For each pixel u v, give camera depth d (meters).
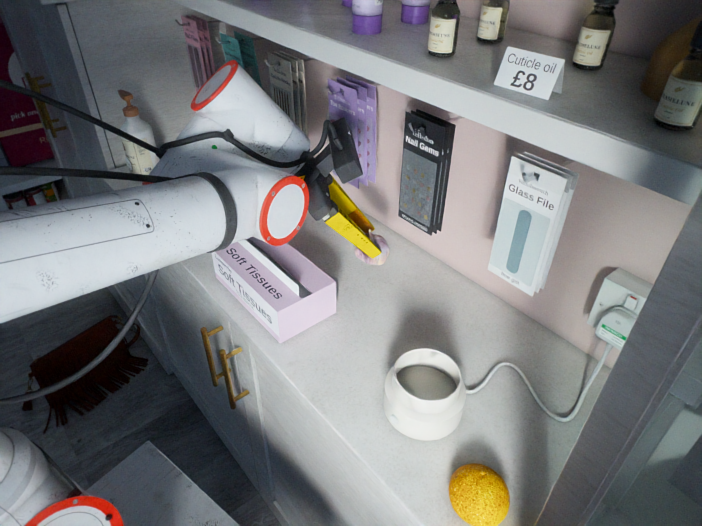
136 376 1.789
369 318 0.881
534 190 0.624
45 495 0.580
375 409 0.735
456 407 0.682
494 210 0.854
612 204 0.691
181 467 1.522
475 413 0.731
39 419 1.651
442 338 0.845
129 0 1.165
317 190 0.690
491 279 0.921
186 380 1.582
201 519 0.762
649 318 0.327
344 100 0.842
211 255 1.020
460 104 0.531
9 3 1.505
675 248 0.298
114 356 1.776
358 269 0.988
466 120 0.827
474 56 0.599
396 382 0.679
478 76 0.543
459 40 0.652
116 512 0.558
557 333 0.851
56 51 1.284
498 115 0.501
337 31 0.683
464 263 0.960
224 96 0.597
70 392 1.680
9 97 1.885
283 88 0.972
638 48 0.595
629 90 0.511
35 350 1.882
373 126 0.876
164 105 1.332
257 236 0.550
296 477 1.056
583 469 0.425
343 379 0.777
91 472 1.509
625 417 0.372
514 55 0.506
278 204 0.540
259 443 1.157
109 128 0.591
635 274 0.704
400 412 0.678
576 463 0.429
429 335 0.851
